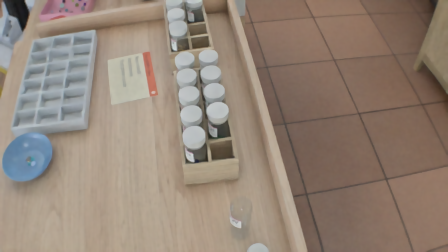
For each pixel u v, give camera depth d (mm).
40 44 715
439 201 1463
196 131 498
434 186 1505
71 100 639
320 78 1854
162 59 695
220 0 749
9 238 497
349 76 1862
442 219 1416
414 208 1452
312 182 1534
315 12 2150
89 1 877
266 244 499
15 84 670
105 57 702
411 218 1427
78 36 717
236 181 553
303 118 1717
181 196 541
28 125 586
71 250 492
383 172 1555
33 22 881
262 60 1925
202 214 525
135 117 621
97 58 702
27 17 1360
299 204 1481
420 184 1513
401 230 1401
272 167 544
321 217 1447
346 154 1607
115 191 545
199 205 532
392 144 1631
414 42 2017
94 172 563
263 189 545
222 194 542
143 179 556
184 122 513
